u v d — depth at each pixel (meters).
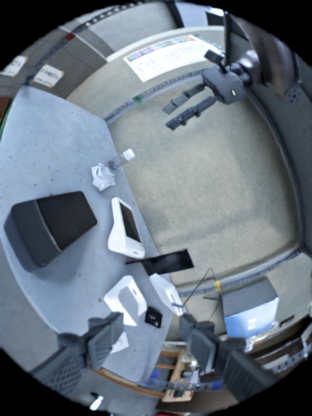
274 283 0.411
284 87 0.058
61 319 0.113
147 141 0.494
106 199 0.353
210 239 0.487
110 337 0.056
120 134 0.523
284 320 0.375
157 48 0.348
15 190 0.119
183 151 0.461
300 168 0.257
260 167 0.379
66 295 0.148
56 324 0.099
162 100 0.439
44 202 0.140
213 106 0.385
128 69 0.437
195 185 0.471
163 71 0.396
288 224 0.366
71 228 0.181
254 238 0.429
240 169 0.408
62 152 0.239
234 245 0.460
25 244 0.088
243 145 0.386
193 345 0.053
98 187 0.327
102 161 0.390
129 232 0.310
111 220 0.342
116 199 0.358
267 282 0.395
